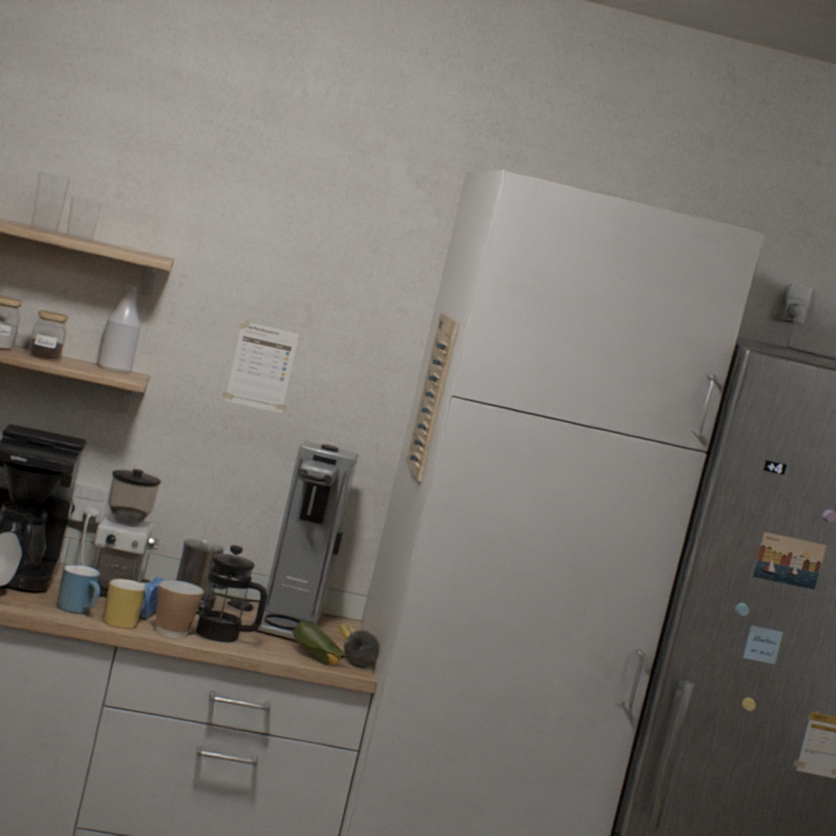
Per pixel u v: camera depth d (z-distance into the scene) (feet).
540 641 11.600
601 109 13.033
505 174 11.049
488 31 12.827
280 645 12.144
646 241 11.242
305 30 12.651
